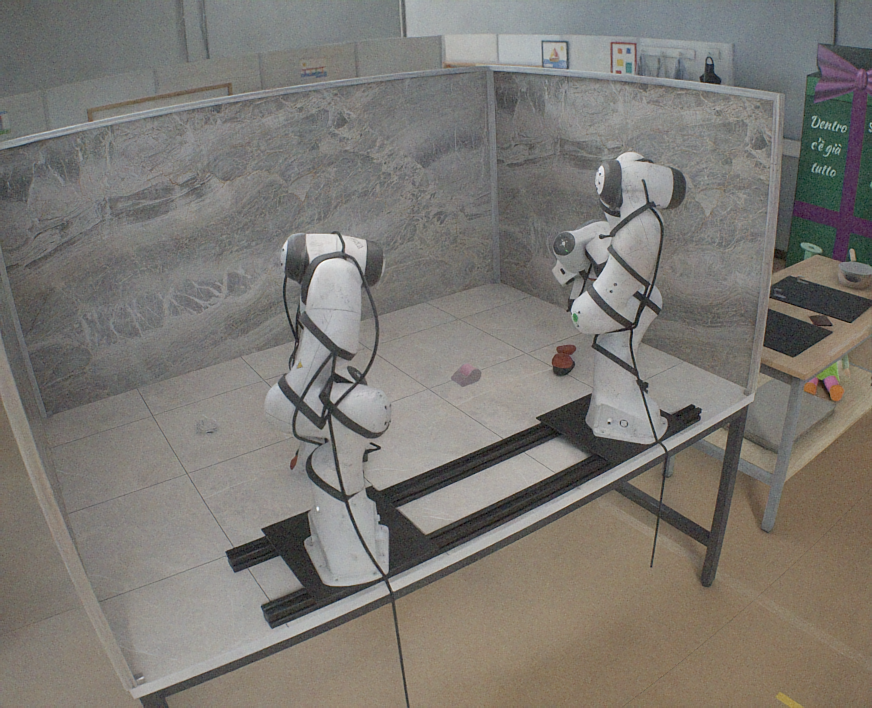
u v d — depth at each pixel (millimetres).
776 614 2304
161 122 2155
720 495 2321
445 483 1822
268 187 2439
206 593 1485
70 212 2078
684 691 2056
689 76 5514
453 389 2293
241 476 1900
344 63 7433
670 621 2349
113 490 1842
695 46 5364
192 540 1654
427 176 2785
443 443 2014
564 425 1977
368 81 2494
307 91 2401
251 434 2097
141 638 1351
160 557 1594
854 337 2607
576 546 2766
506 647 2311
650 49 5711
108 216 2154
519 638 2345
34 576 2625
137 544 1635
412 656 2294
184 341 2439
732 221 2062
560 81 2487
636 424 1880
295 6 8109
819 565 2498
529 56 6945
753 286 2062
